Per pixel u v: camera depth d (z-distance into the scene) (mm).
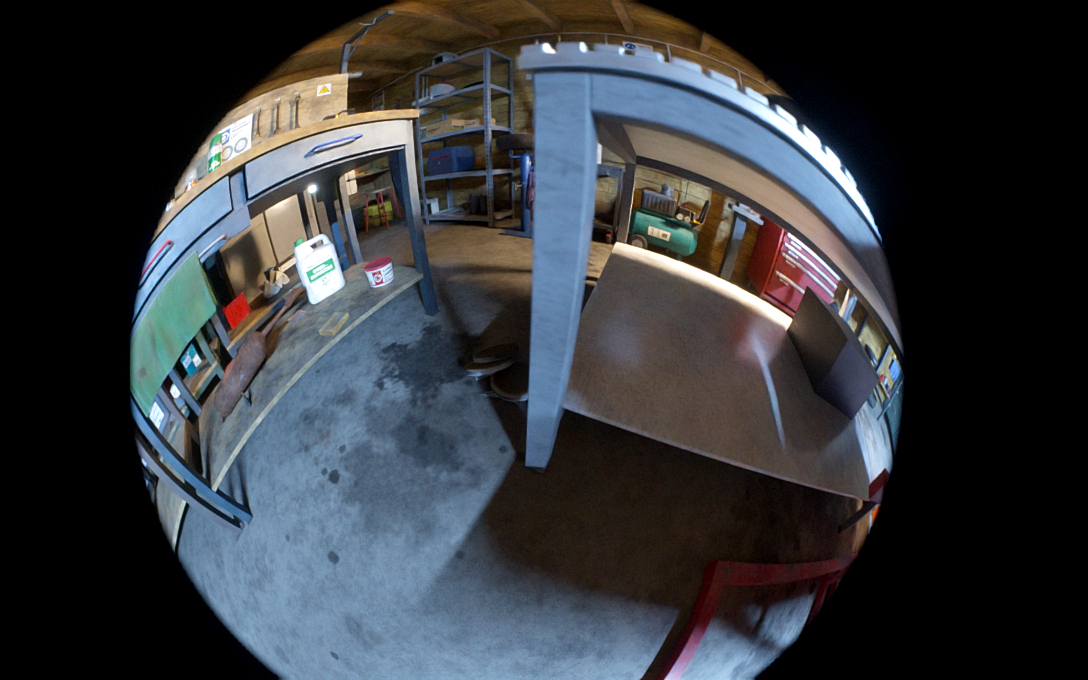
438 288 1220
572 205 187
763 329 642
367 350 912
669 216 1345
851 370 250
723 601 270
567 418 704
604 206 1757
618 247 1025
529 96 1227
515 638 311
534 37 640
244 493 426
